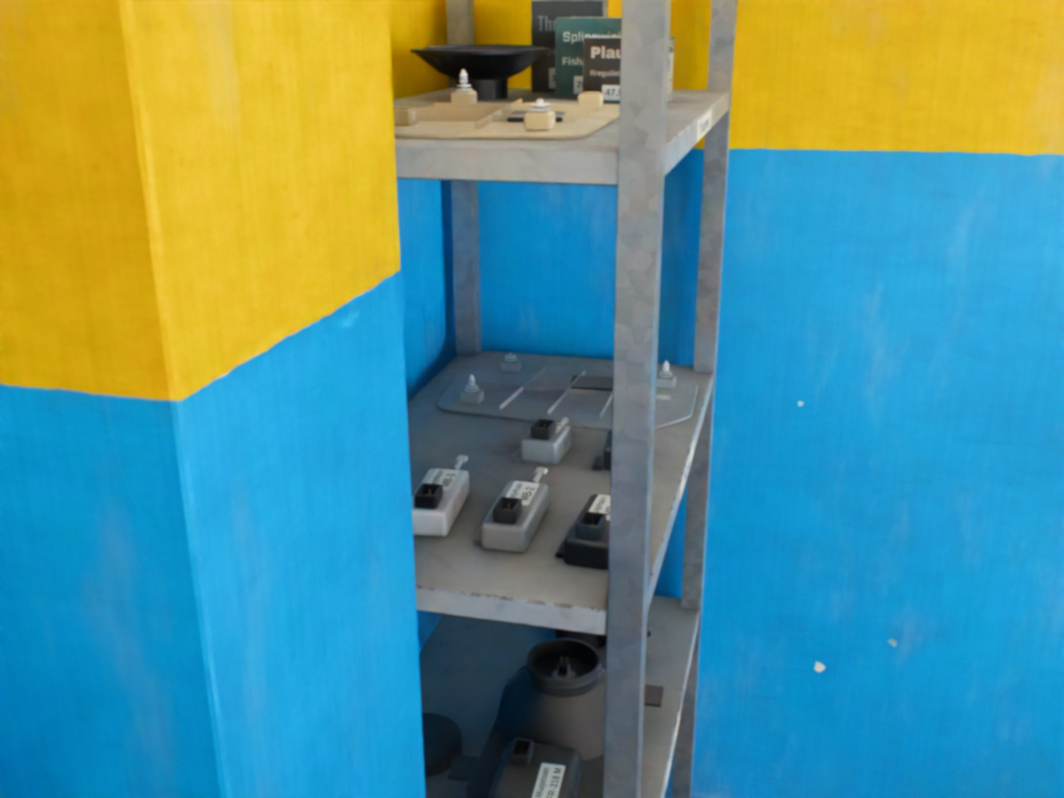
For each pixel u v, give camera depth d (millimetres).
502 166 790
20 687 598
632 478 846
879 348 1477
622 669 907
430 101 1219
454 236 1515
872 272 1445
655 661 1487
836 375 1505
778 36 1376
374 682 794
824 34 1362
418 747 909
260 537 599
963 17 1316
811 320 1488
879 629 1618
